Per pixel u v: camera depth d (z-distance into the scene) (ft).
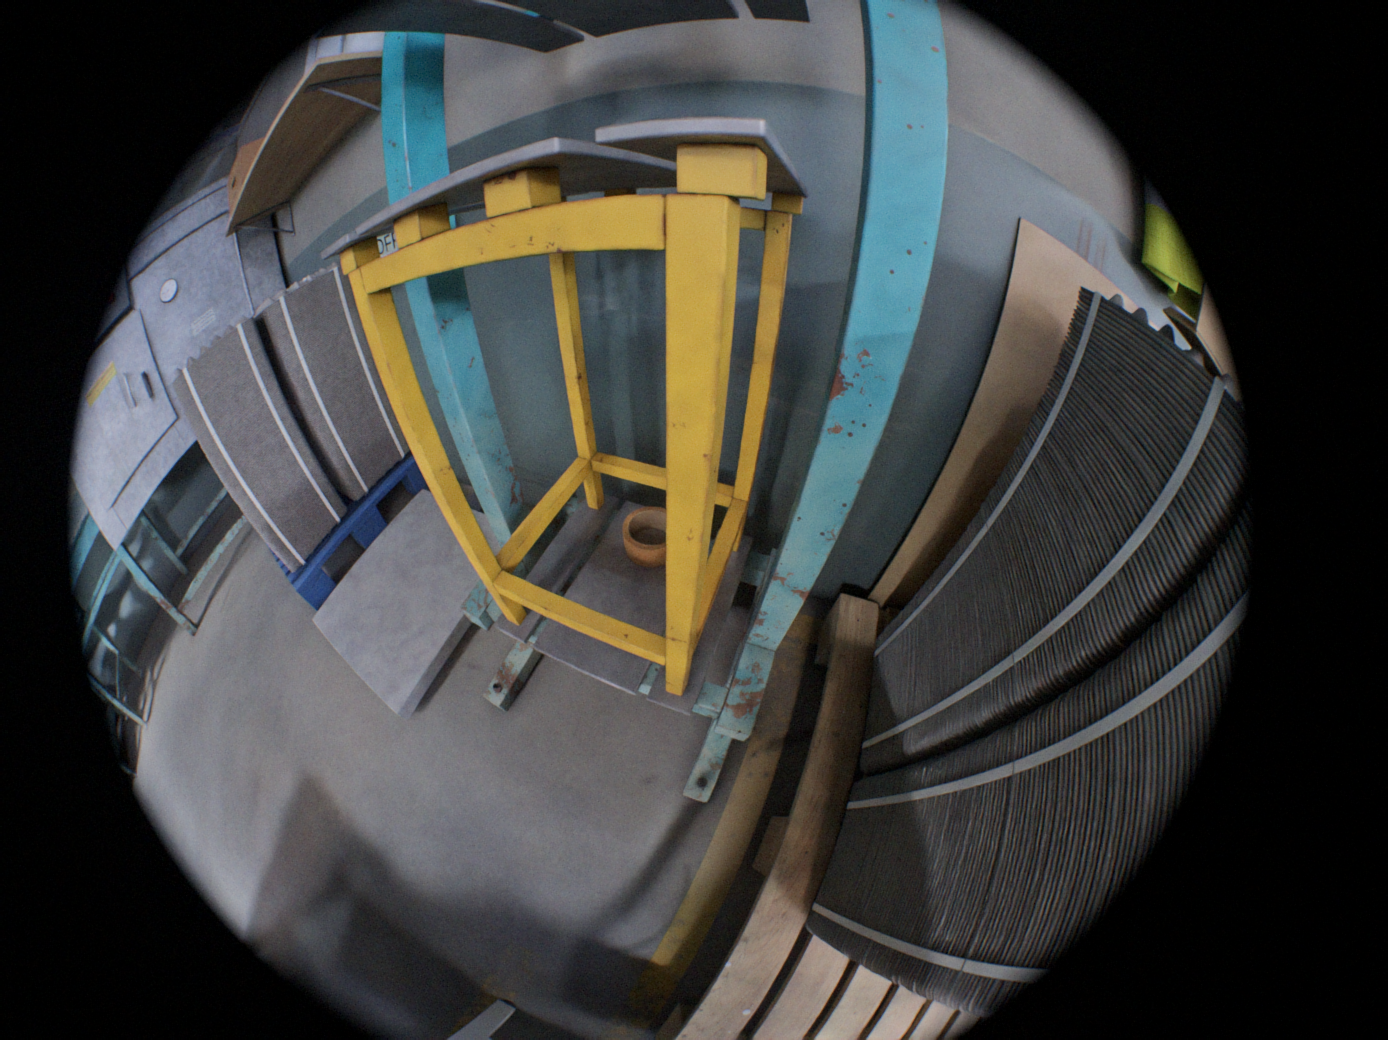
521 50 0.733
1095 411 0.520
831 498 1.036
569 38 0.499
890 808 1.090
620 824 1.864
